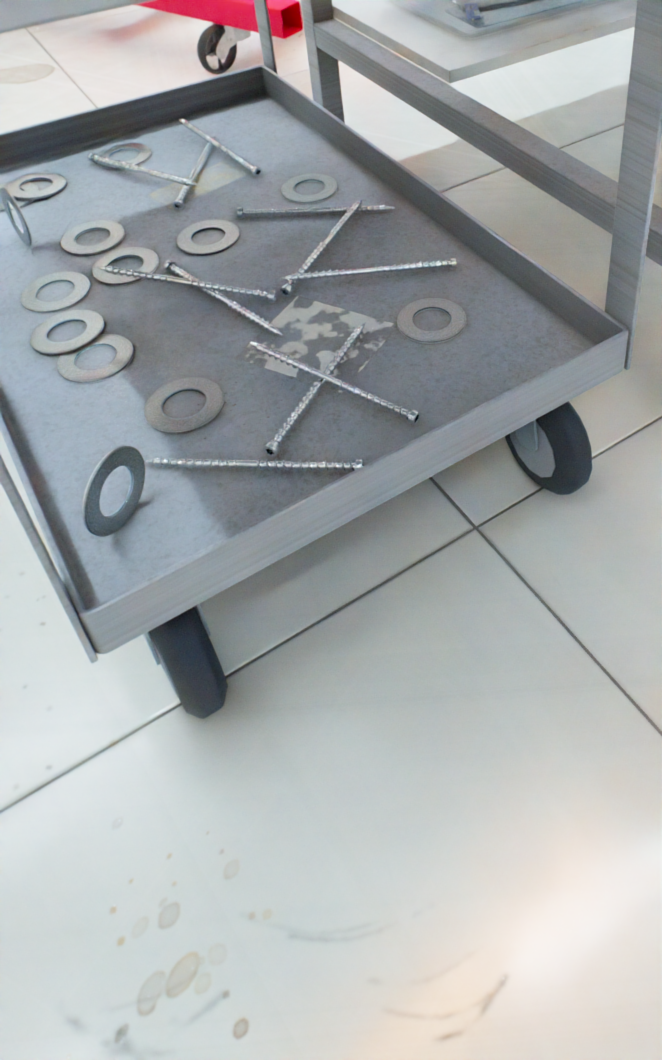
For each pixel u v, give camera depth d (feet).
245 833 1.745
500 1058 1.467
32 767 1.854
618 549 2.269
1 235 2.699
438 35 3.289
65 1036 1.497
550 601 2.151
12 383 2.169
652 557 2.248
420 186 2.708
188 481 1.913
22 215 2.534
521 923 1.619
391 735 1.895
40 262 2.581
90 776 1.835
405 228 2.702
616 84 4.539
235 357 2.236
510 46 3.195
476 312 2.369
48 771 1.847
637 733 1.892
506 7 3.470
